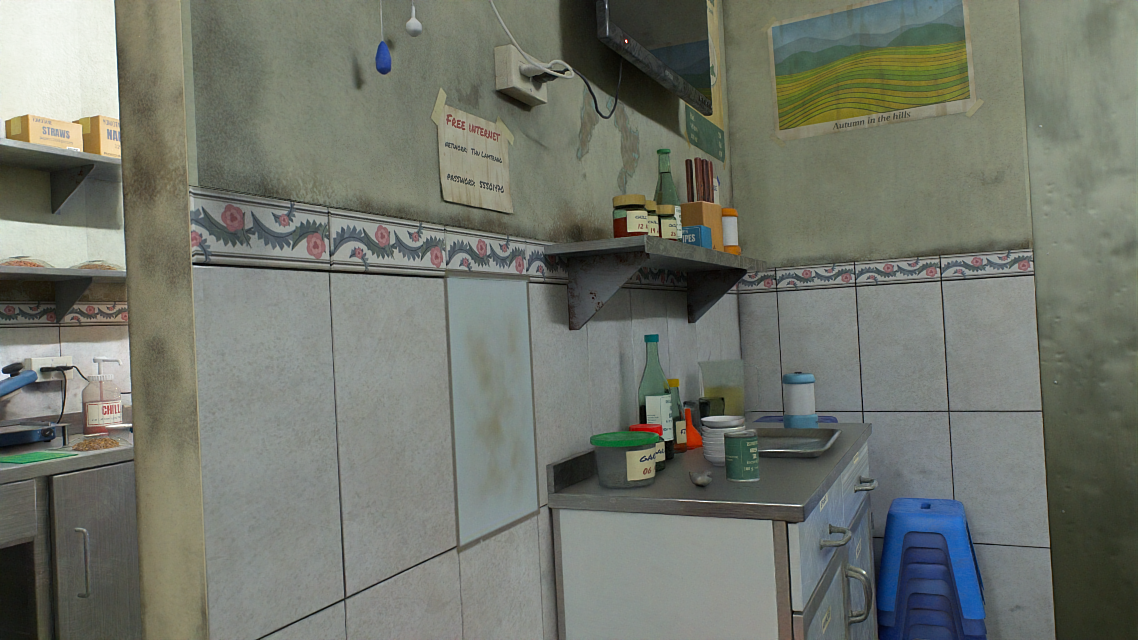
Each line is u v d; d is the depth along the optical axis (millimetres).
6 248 2454
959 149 2516
